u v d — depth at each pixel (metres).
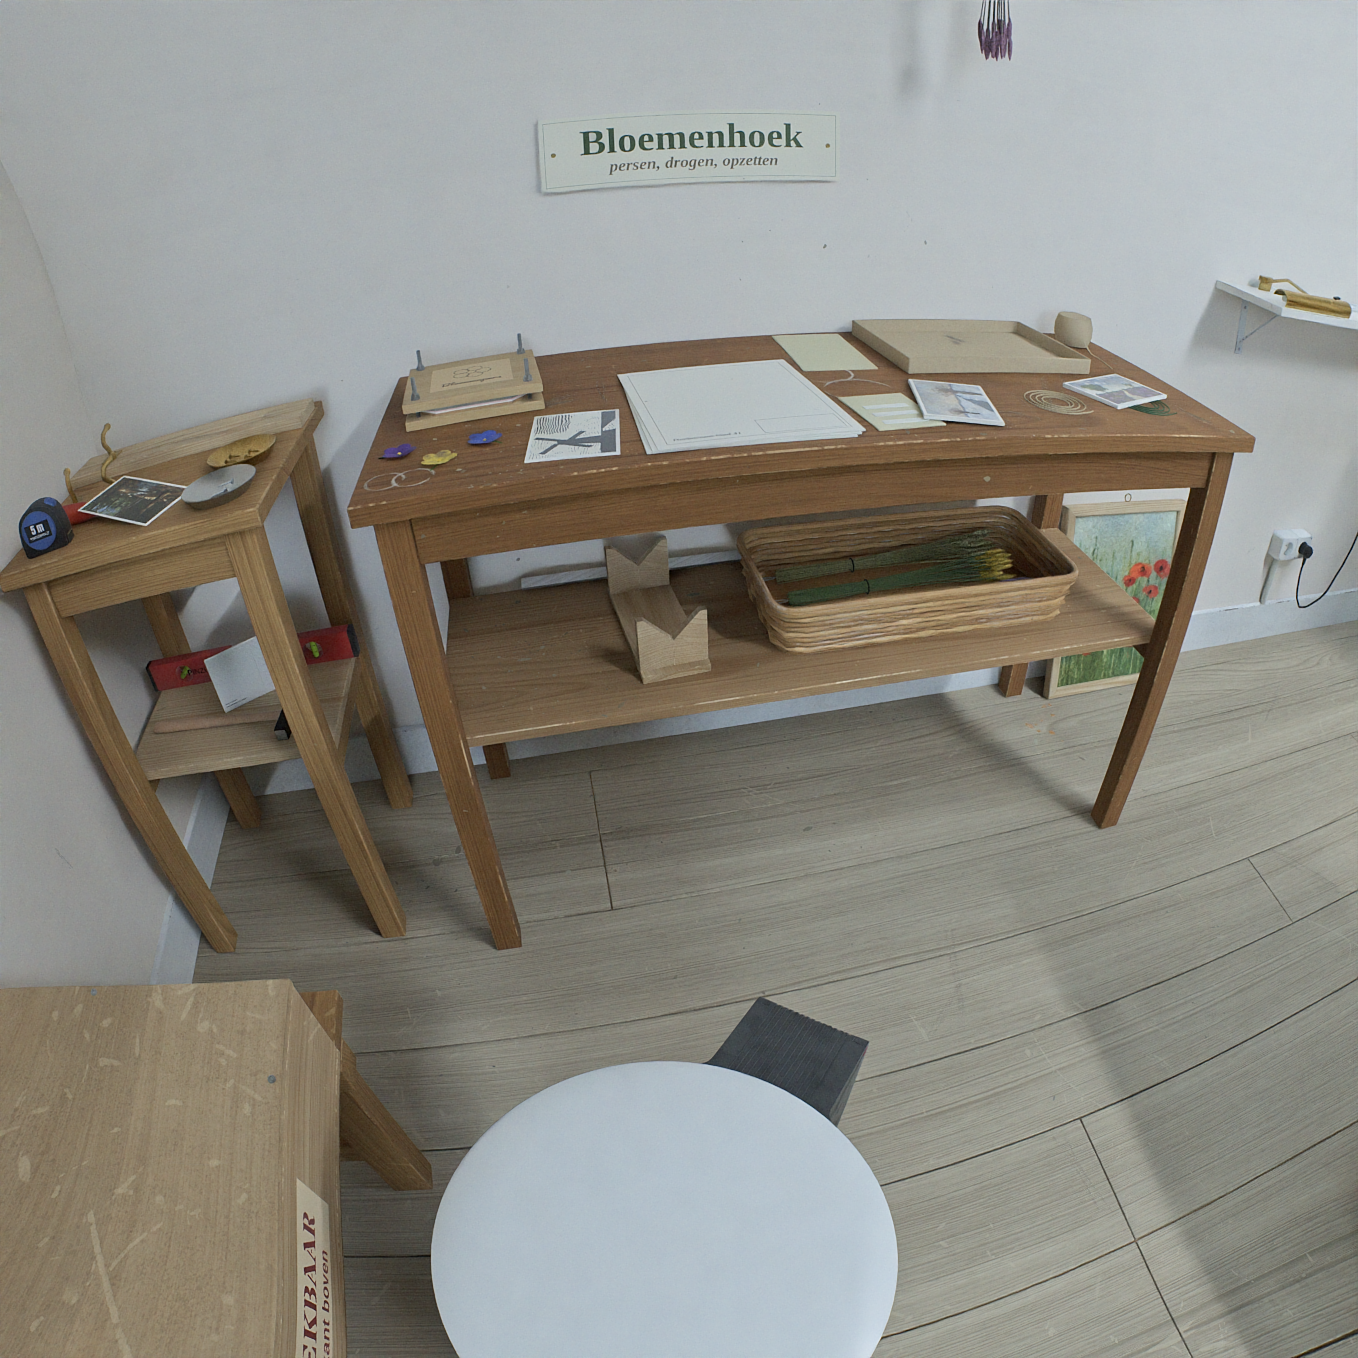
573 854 1.511
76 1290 0.429
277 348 1.143
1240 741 1.682
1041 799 1.581
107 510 0.871
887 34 1.020
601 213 1.142
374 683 1.443
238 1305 0.433
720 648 1.273
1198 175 1.221
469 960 1.326
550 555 1.477
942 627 1.269
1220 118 1.151
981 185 1.205
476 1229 0.458
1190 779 1.599
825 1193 0.480
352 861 1.233
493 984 1.289
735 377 1.100
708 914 1.400
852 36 1.018
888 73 1.064
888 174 1.176
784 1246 0.450
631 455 0.902
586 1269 0.437
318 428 1.241
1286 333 1.462
